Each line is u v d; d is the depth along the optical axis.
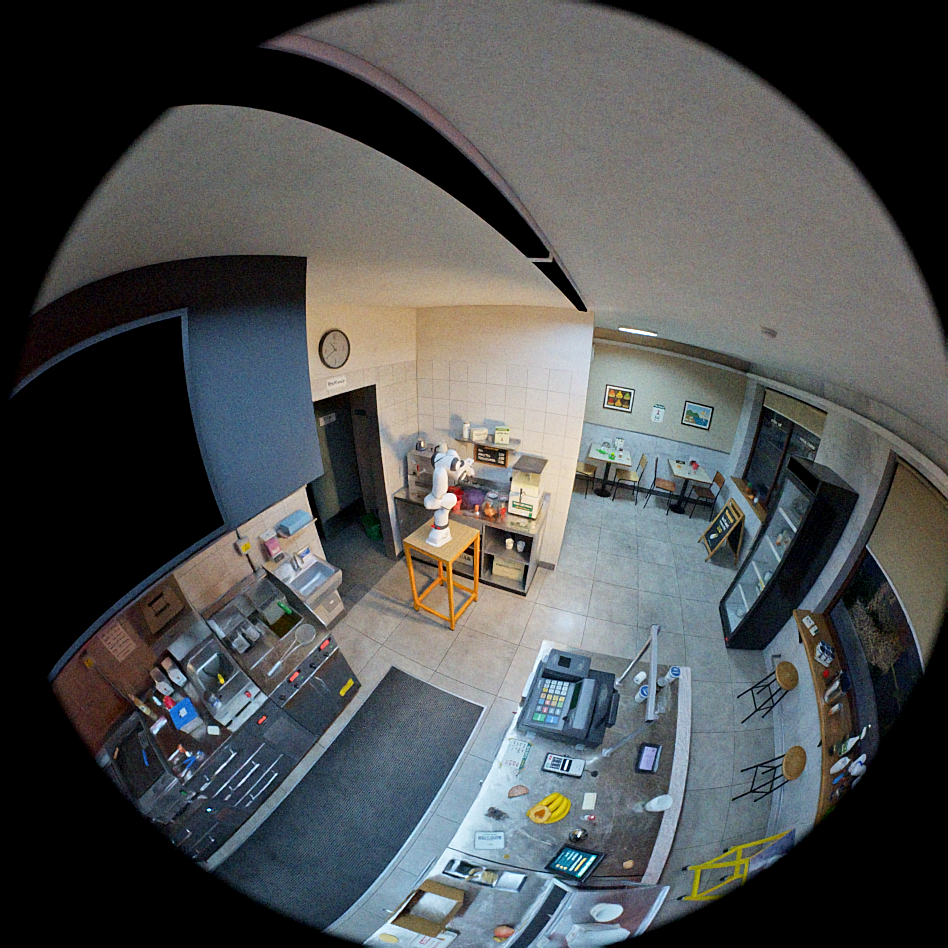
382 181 0.316
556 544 3.222
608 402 4.775
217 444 0.569
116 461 0.271
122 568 0.279
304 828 0.689
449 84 0.106
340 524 3.811
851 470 1.177
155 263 0.239
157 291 0.282
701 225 0.325
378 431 2.715
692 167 0.172
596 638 2.494
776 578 1.640
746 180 0.135
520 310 2.403
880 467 0.773
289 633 1.451
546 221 0.510
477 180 0.282
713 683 1.784
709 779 0.953
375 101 0.097
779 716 1.096
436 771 1.385
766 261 0.325
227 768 0.604
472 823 0.644
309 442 0.879
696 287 0.752
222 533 0.611
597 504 4.738
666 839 0.383
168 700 0.635
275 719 1.048
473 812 0.697
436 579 3.206
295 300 0.676
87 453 0.191
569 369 2.459
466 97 0.130
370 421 2.708
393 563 3.389
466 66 0.078
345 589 2.937
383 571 3.253
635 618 2.667
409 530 3.198
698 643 2.240
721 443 4.170
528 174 0.310
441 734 1.670
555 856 0.425
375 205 0.408
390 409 2.796
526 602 2.945
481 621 2.715
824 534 1.310
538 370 2.570
